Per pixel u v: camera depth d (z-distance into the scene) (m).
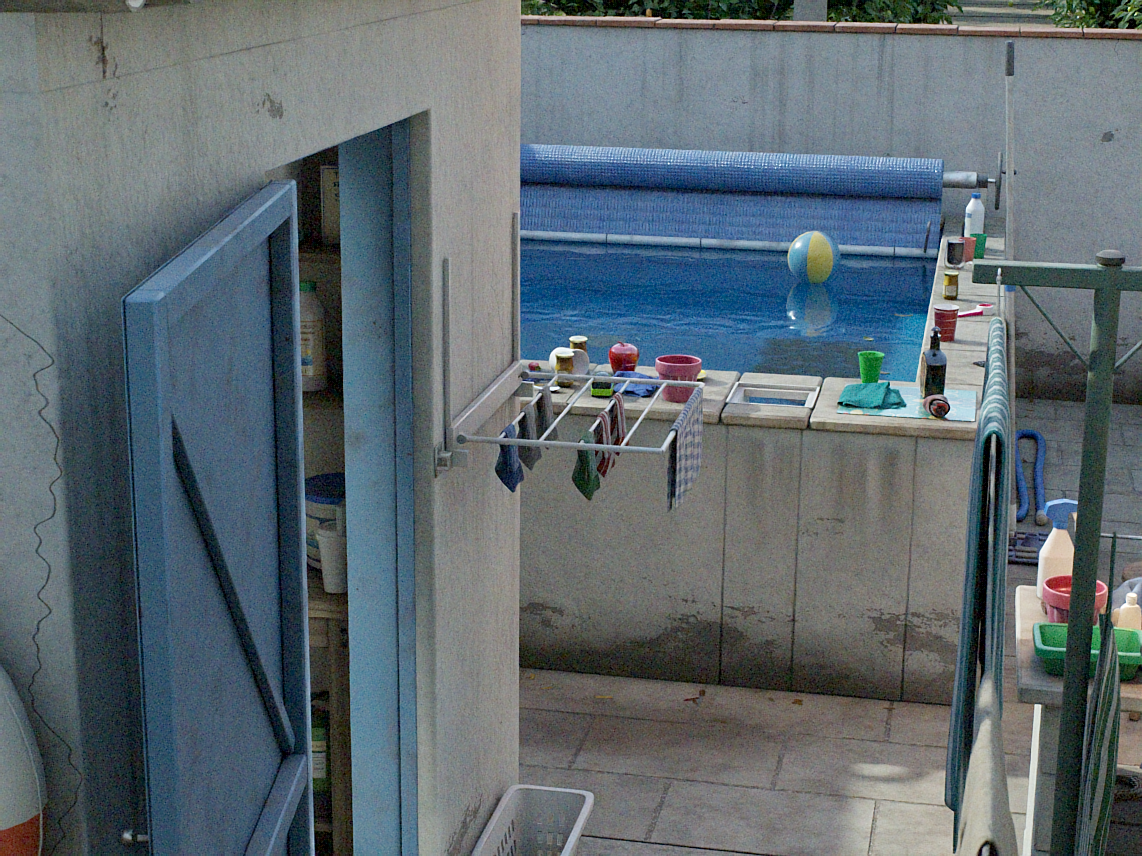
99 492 2.610
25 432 2.497
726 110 9.809
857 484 6.017
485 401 4.545
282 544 3.237
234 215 2.785
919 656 6.117
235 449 2.875
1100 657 3.892
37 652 2.577
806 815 5.406
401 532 4.269
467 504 4.533
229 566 2.753
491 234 4.597
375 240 4.125
